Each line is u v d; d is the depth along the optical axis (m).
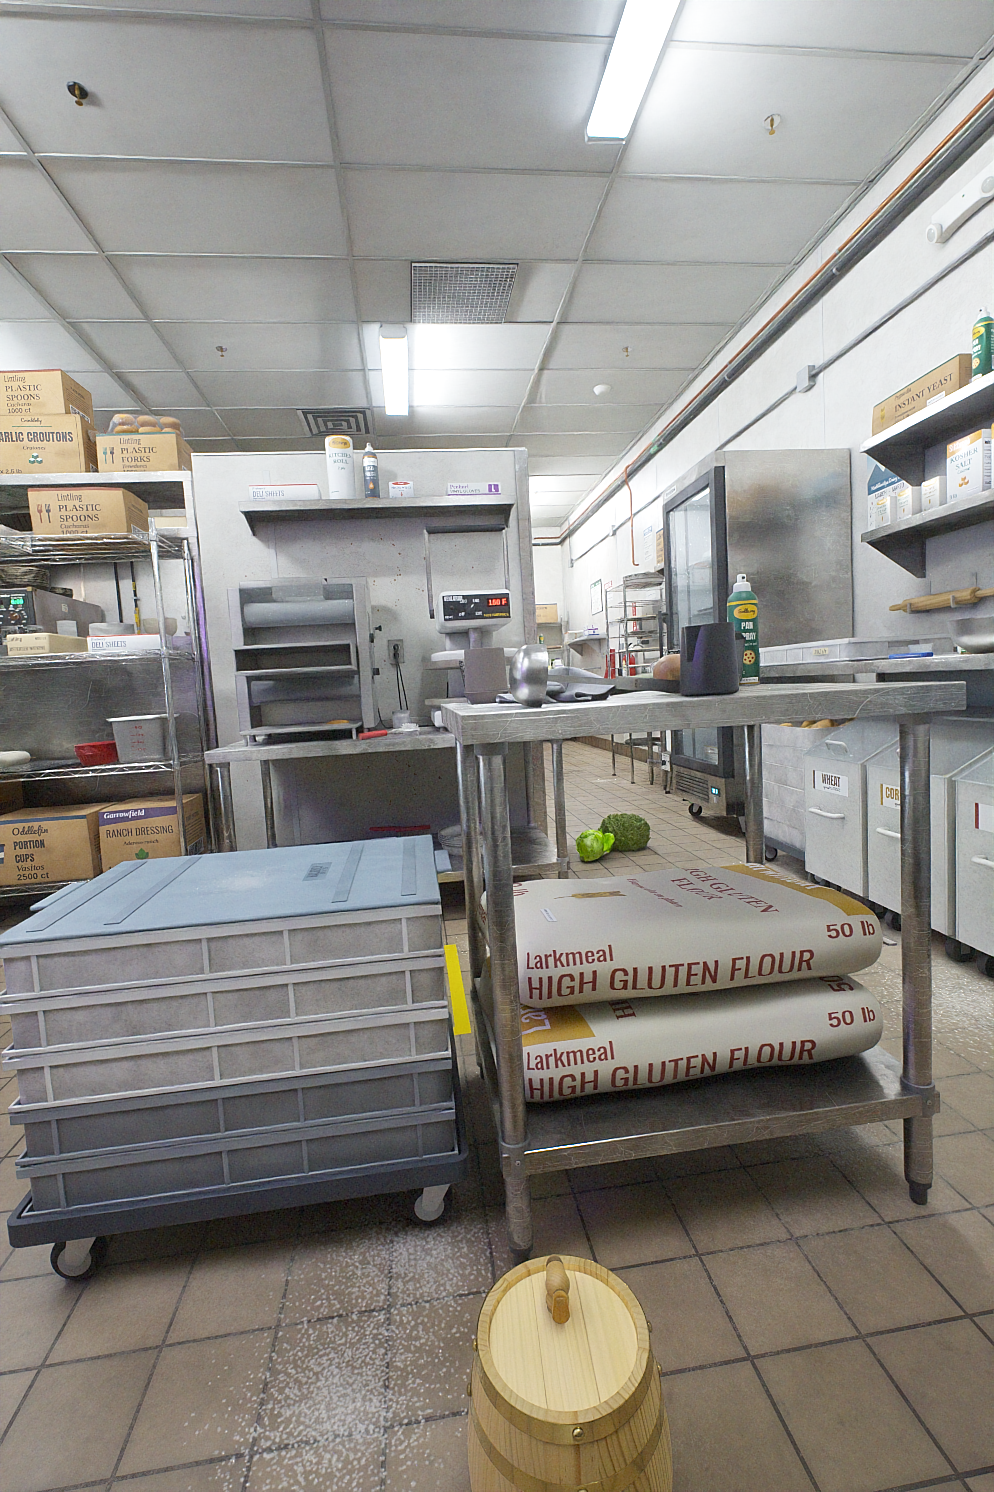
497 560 3.166
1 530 2.649
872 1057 1.166
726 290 3.927
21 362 4.260
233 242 3.261
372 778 3.169
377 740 2.393
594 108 2.553
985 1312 0.904
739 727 3.433
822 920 1.119
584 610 8.701
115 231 3.136
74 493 2.630
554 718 0.911
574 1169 1.213
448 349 4.420
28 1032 0.976
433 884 1.107
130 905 1.085
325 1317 0.954
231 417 5.281
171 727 2.668
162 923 0.992
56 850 2.694
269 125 2.606
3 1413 0.849
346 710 2.891
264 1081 1.022
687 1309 0.933
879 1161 1.188
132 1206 0.994
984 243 2.577
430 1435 0.795
